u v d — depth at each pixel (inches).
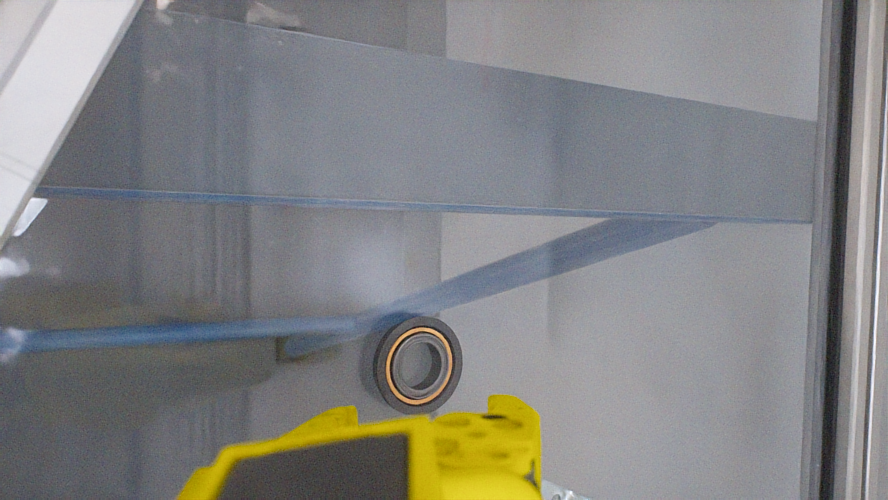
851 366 15.89
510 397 8.01
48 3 6.43
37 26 6.38
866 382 16.44
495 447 5.08
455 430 5.29
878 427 16.44
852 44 15.71
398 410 10.00
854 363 15.85
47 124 6.43
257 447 4.12
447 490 4.50
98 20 6.61
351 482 3.50
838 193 15.94
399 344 10.01
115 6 6.67
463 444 5.03
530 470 5.04
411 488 3.44
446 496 4.49
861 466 16.14
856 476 16.05
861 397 15.98
